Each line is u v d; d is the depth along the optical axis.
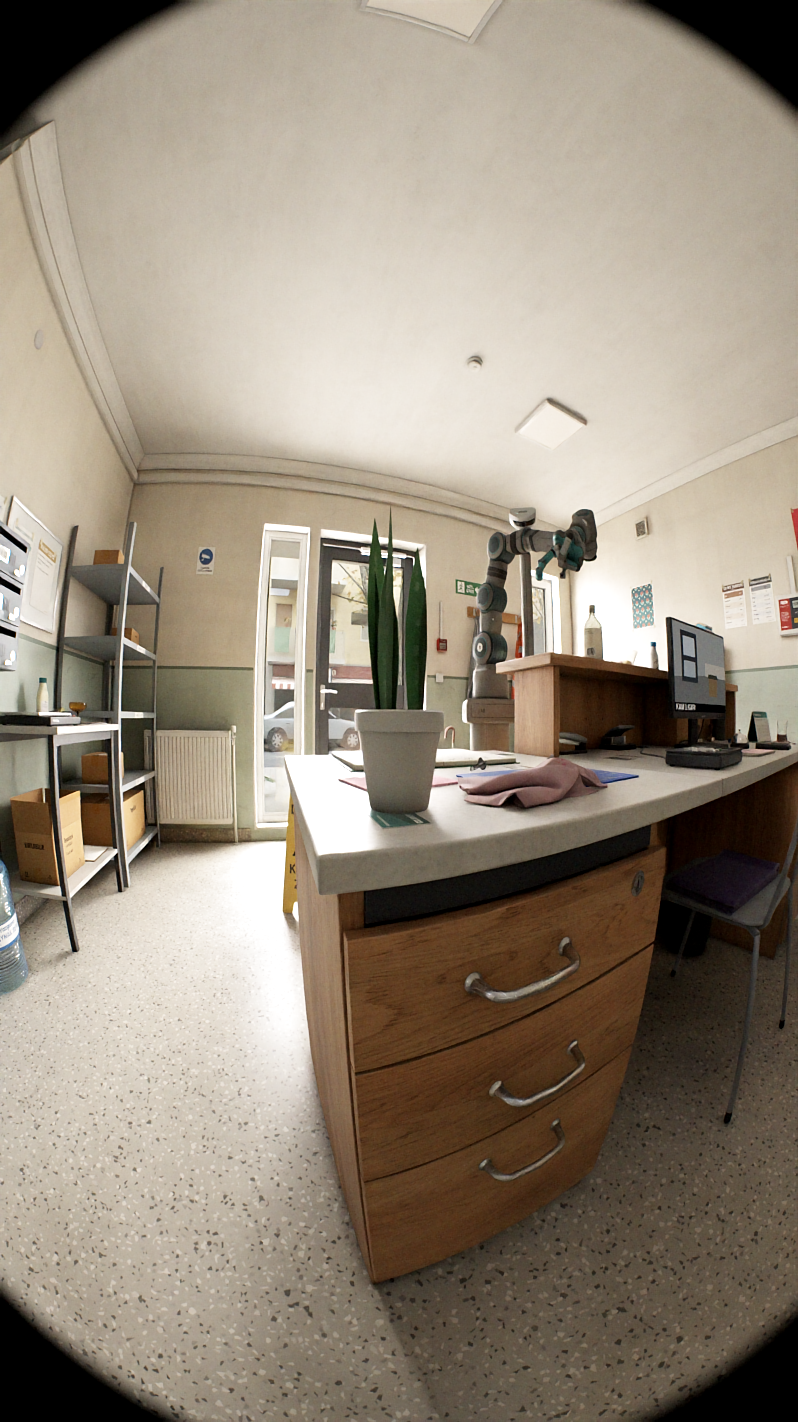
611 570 3.497
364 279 1.354
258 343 1.664
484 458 2.893
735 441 1.923
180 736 2.518
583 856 0.417
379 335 1.724
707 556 2.436
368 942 0.299
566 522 3.828
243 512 2.799
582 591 3.916
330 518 3.081
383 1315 0.244
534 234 1.041
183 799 2.518
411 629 0.488
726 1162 0.353
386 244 1.164
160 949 1.260
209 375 1.809
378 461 2.976
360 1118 0.291
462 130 0.607
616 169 0.602
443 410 2.361
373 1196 0.292
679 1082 0.643
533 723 1.107
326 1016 0.445
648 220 0.771
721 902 0.674
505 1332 0.195
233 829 2.768
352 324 1.635
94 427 1.553
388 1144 0.301
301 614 3.111
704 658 1.175
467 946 0.335
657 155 0.450
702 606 2.530
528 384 2.034
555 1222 0.399
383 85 0.420
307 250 1.150
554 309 1.441
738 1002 0.826
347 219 1.018
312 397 2.187
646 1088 0.670
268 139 0.570
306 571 3.095
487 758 0.896
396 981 0.308
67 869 1.182
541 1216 0.421
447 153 0.715
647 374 1.691
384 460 2.964
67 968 0.923
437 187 0.876
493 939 0.346
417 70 0.359
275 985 1.206
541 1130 0.388
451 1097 0.330
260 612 2.981
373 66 0.335
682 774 0.628
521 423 2.421
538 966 0.370
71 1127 0.389
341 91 0.428
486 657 1.509
